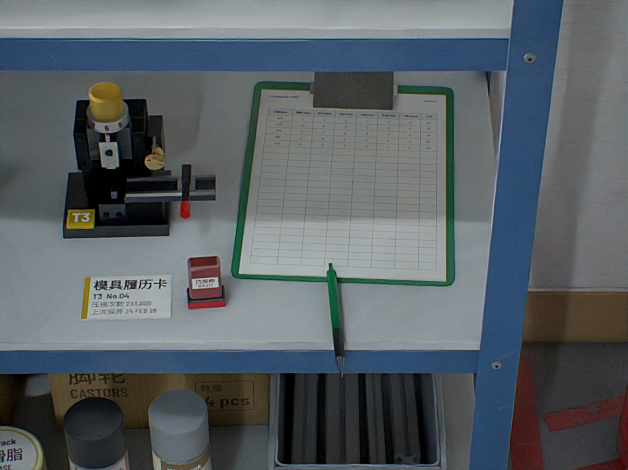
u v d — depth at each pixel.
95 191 1.780
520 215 1.515
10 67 1.403
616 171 2.105
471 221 1.763
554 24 1.367
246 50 1.390
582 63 1.987
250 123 1.874
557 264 2.219
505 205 1.506
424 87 1.919
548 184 2.120
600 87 2.012
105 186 1.749
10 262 1.720
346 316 1.664
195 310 1.670
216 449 2.029
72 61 1.399
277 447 1.878
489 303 1.595
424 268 1.706
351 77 1.904
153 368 1.665
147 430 2.050
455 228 1.755
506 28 1.375
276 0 1.402
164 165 1.745
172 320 1.661
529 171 1.478
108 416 1.806
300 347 1.644
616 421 2.216
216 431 2.049
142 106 1.724
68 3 1.399
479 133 1.865
